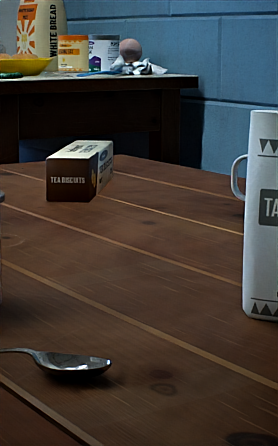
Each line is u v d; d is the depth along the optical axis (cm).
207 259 77.2
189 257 77.9
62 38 222.3
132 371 50.7
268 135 58.3
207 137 211.6
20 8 237.0
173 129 210.4
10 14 253.7
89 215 96.5
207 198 107.6
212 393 47.5
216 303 64.2
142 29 228.9
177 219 94.6
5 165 135.6
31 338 56.2
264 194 58.2
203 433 42.5
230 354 53.6
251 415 44.5
